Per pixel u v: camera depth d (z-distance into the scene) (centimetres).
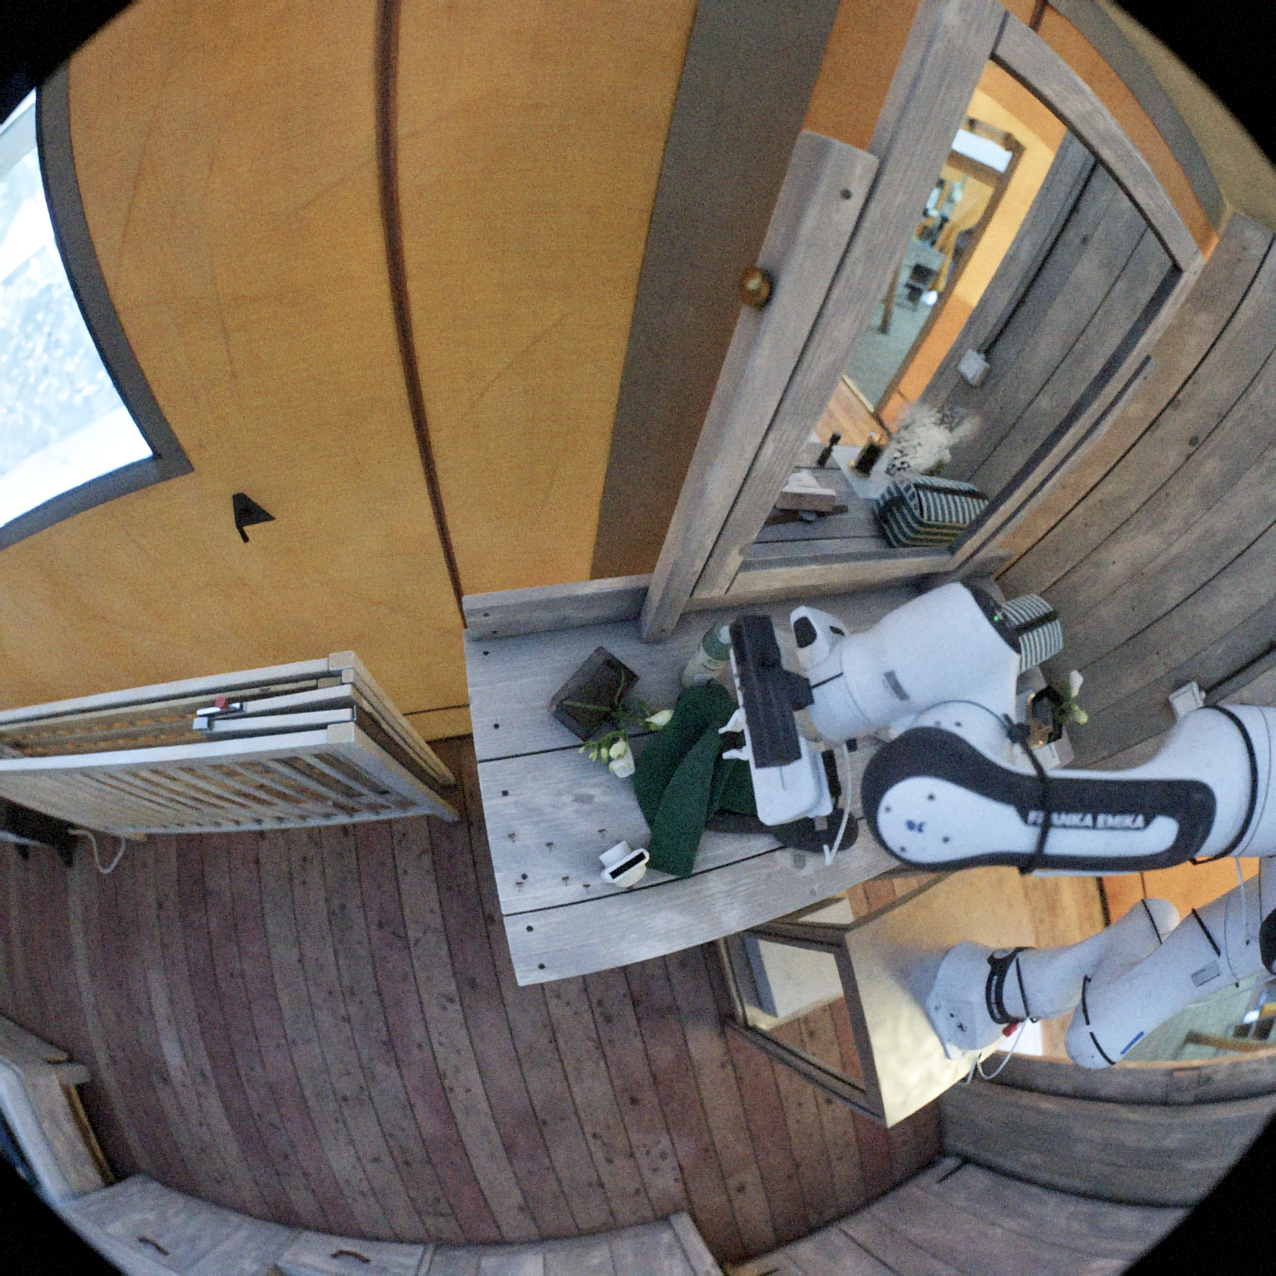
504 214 29.5
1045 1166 42.3
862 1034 53.6
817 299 26.4
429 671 99.1
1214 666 41.9
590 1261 56.6
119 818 78.5
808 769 41.2
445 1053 98.8
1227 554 37.1
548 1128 91.4
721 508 45.9
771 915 54.3
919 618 31.9
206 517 46.5
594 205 30.5
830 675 38.1
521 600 60.2
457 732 137.9
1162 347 38.5
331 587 66.4
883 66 16.9
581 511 67.2
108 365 24.1
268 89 11.8
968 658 29.0
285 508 50.7
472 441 51.3
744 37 16.2
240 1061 80.0
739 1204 79.7
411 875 122.3
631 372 47.8
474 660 65.1
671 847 55.5
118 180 10.3
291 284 28.3
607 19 14.7
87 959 74.4
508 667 65.4
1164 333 36.7
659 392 51.0
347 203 24.1
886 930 60.2
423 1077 93.7
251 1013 89.9
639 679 67.4
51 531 34.2
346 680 60.7
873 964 57.5
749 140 25.7
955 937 60.0
